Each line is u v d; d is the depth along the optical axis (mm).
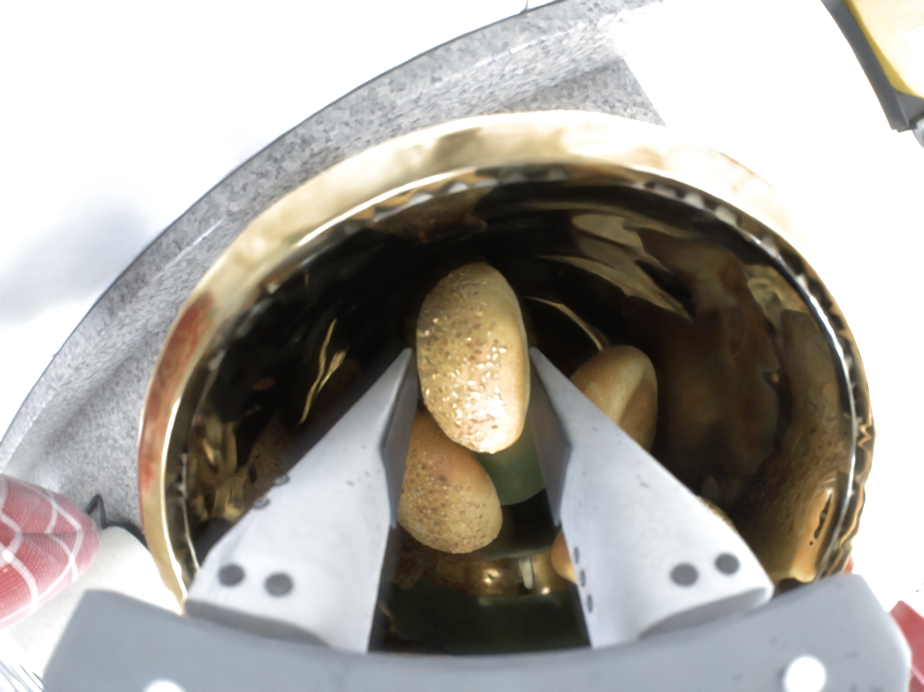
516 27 153
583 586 71
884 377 65
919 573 1322
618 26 163
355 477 77
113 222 133
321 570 53
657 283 148
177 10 66
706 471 167
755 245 77
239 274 66
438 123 204
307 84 139
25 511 74
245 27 89
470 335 126
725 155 61
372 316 173
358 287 129
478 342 125
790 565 99
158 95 91
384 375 127
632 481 73
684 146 61
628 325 187
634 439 170
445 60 157
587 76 219
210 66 96
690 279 123
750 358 123
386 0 111
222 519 104
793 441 109
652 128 61
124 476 269
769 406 121
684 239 103
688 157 61
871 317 64
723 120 1028
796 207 62
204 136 129
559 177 70
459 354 127
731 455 149
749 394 132
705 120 916
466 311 130
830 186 1040
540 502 235
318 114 162
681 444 184
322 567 54
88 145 85
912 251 1046
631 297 173
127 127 93
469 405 130
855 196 1037
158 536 76
